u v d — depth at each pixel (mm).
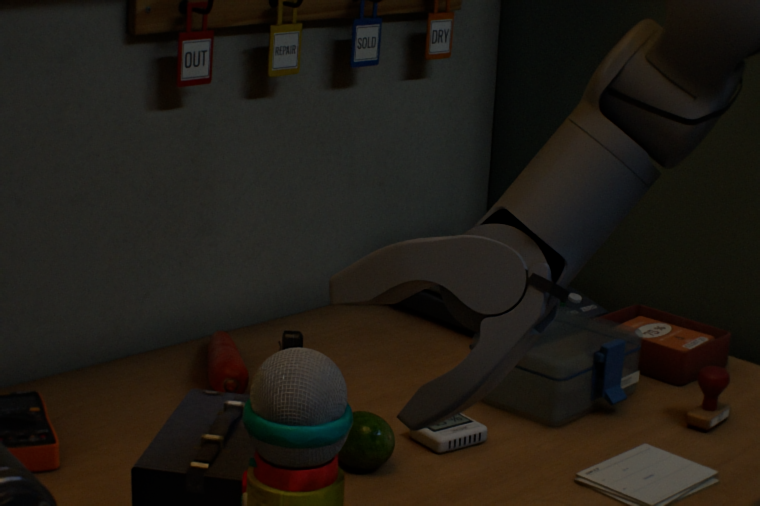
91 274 1469
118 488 1219
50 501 870
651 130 846
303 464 879
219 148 1553
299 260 1679
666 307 1724
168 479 958
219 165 1559
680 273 1701
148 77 1463
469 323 859
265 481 888
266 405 869
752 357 1648
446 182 1831
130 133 1463
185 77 1450
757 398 1502
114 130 1448
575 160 846
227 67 1534
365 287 867
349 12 1621
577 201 845
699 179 1661
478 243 847
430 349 1598
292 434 863
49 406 1378
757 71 1582
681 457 1332
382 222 1764
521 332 839
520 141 1841
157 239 1521
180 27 1457
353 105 1682
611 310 1783
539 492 1262
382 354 1575
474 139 1851
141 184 1489
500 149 1867
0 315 1398
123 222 1483
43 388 1421
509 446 1355
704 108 833
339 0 1605
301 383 866
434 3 1684
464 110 1824
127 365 1497
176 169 1518
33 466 1229
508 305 841
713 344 1552
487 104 1853
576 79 1762
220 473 959
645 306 1655
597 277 1790
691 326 1614
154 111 1479
